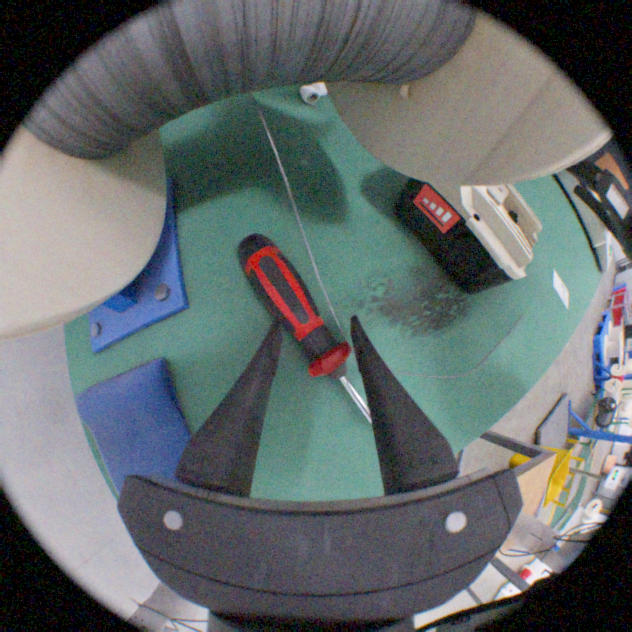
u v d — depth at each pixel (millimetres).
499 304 176
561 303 184
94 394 133
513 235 99
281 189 183
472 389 162
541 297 182
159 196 112
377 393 82
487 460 905
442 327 169
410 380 162
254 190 182
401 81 60
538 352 170
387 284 172
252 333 163
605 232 154
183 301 155
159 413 139
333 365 130
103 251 55
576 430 780
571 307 185
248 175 185
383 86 76
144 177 91
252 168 187
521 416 951
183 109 51
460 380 163
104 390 135
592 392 968
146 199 93
